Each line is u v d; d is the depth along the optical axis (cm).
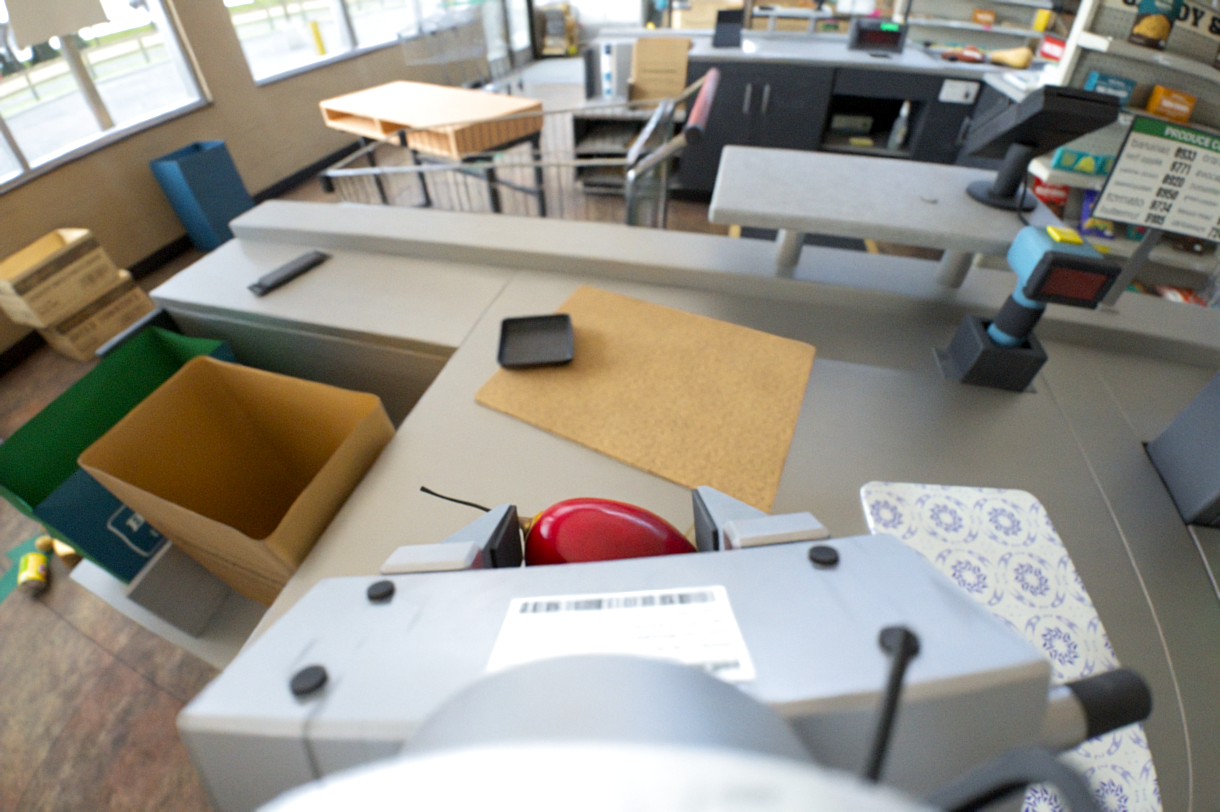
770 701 6.0
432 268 82.1
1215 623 31.9
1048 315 59.6
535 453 51.2
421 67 483.2
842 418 52.7
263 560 46.0
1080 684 6.6
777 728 5.3
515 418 55.2
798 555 9.5
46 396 190.9
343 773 6.3
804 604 7.9
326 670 7.2
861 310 67.7
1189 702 28.1
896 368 58.3
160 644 113.7
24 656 108.1
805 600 8.0
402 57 452.7
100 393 70.9
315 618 9.0
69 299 195.6
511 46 542.5
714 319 66.8
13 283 171.9
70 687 103.6
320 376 82.2
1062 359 58.0
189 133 278.2
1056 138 50.1
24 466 60.9
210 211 268.0
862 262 70.9
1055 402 52.6
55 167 211.2
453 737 5.0
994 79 195.9
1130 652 32.1
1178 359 56.3
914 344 61.5
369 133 219.9
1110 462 45.7
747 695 5.6
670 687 5.2
